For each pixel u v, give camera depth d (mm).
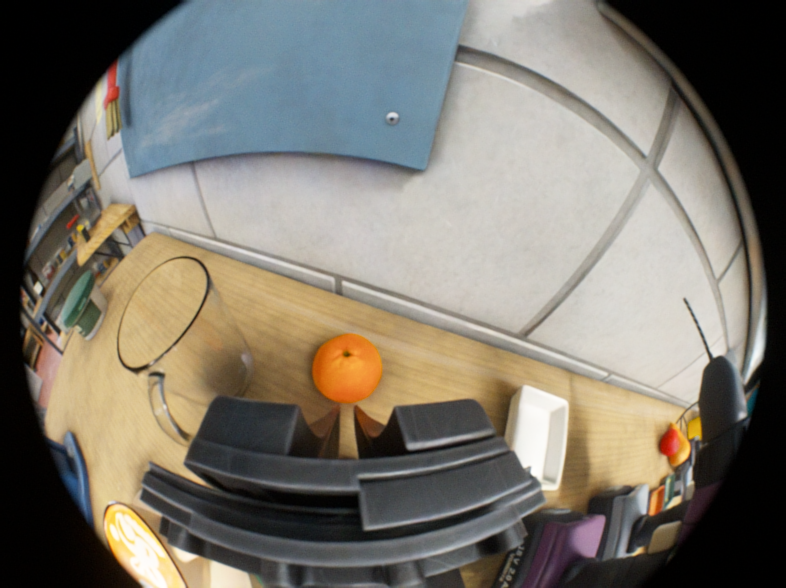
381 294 243
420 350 224
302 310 229
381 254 197
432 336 236
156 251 244
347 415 172
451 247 170
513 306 196
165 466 87
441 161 120
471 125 96
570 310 172
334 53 61
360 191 154
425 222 160
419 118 90
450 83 77
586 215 106
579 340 196
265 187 166
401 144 105
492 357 231
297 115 97
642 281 111
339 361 148
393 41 53
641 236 88
